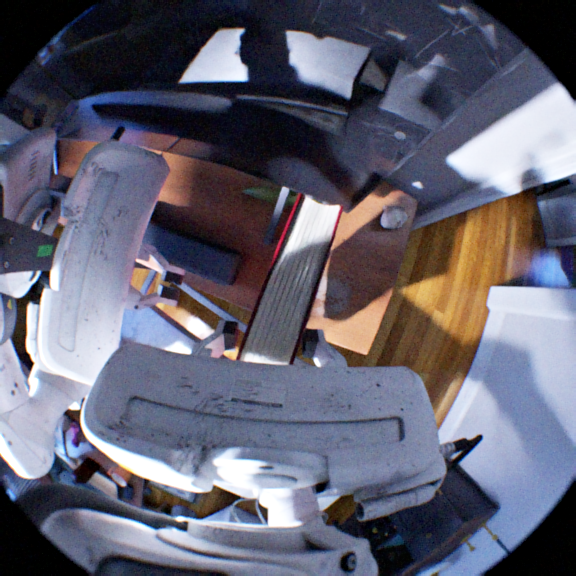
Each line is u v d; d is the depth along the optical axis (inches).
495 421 31.43
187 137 12.13
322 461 3.06
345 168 10.58
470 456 32.52
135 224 5.72
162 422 3.40
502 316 41.92
